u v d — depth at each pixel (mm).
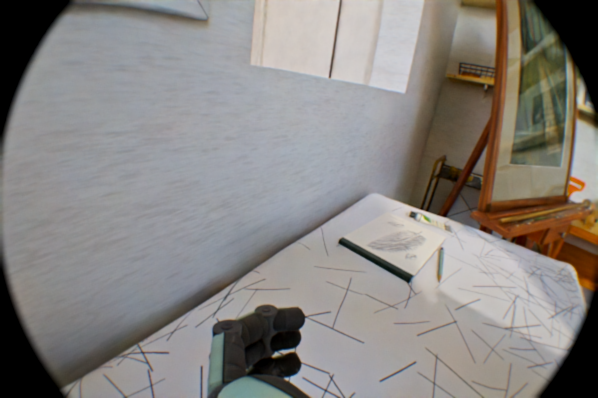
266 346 158
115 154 259
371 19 1048
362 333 333
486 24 1300
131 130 264
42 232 221
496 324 364
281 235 586
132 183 284
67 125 213
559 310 396
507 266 514
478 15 1308
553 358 301
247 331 138
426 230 597
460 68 1379
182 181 338
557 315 384
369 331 337
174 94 289
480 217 641
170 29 258
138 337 354
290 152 509
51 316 245
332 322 344
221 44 314
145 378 241
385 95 815
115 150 258
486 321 369
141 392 228
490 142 633
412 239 551
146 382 238
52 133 205
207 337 299
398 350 314
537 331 352
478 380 279
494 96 611
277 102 432
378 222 604
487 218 624
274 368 157
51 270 236
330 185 707
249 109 389
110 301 303
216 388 92
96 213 261
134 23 228
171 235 351
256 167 444
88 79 215
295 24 1223
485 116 1444
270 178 485
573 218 748
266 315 149
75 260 255
